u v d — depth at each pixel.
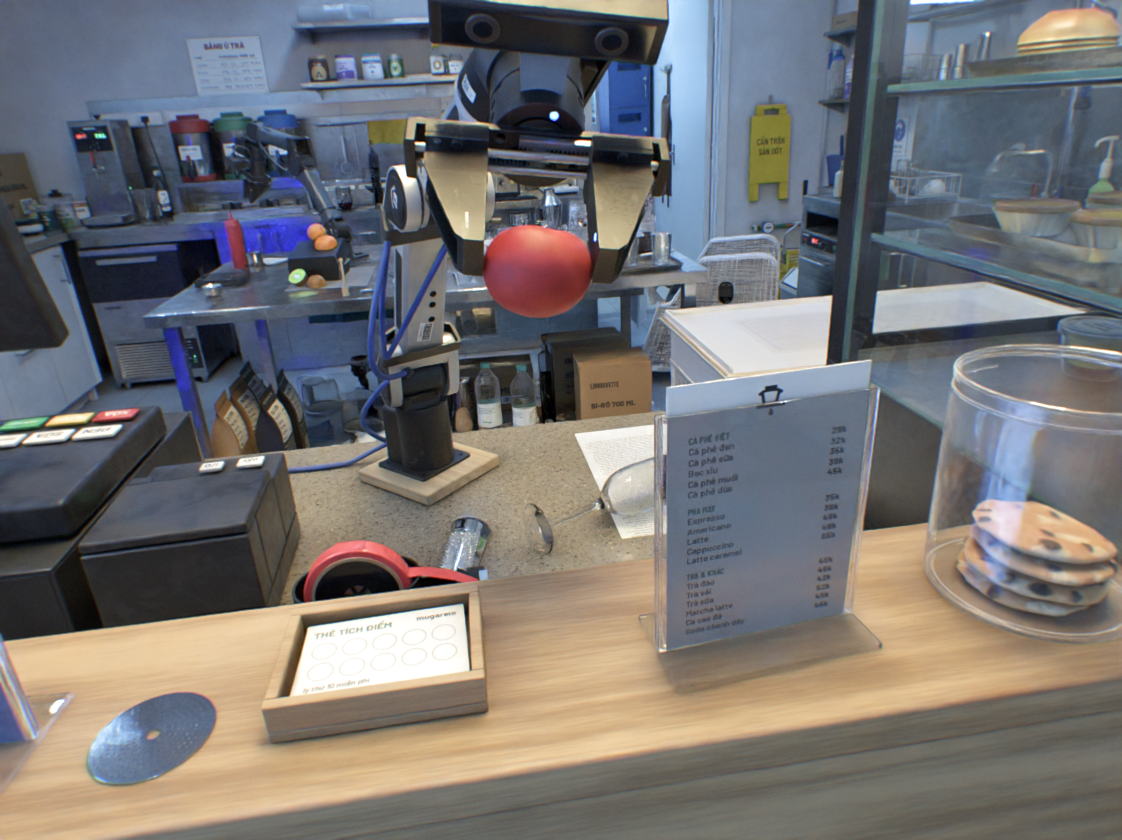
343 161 4.490
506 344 4.508
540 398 2.852
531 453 1.033
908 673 0.366
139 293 3.958
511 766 0.326
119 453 0.774
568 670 0.380
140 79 4.182
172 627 0.431
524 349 4.516
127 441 0.795
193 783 0.326
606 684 0.369
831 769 0.368
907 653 0.379
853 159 0.746
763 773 0.362
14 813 0.317
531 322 4.423
